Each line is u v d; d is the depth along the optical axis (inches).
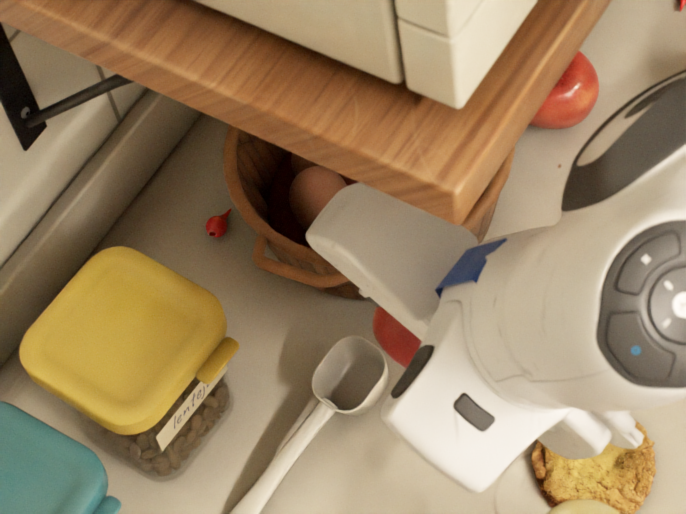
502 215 44.32
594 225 26.39
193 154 46.80
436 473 40.37
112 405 37.42
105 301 39.16
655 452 39.93
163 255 45.00
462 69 26.63
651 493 39.36
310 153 29.01
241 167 43.59
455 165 27.51
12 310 42.94
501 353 28.86
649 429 40.29
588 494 39.06
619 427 32.74
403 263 32.33
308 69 29.06
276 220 44.85
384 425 41.28
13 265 42.55
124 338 38.52
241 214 42.00
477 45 26.78
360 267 32.15
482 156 27.61
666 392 25.49
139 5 30.43
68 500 36.27
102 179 44.19
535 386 28.05
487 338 29.11
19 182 41.64
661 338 25.16
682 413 40.41
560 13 29.04
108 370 38.09
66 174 43.41
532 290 26.89
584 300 25.38
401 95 28.48
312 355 42.67
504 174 41.51
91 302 39.19
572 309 25.61
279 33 28.70
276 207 45.09
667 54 46.63
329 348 42.72
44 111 39.43
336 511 40.15
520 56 28.62
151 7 30.36
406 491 40.21
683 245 25.15
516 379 29.02
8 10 31.43
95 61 31.03
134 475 41.40
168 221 45.62
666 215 25.31
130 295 39.16
